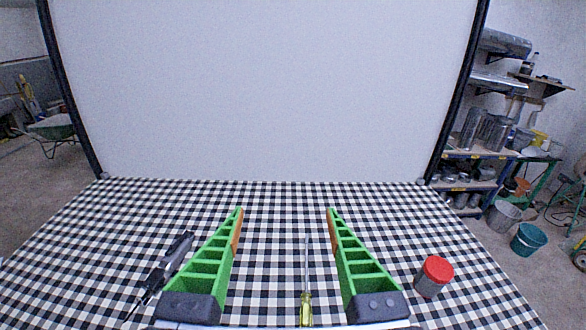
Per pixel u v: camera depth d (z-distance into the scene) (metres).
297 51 0.666
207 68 0.679
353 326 0.085
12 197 1.730
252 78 0.704
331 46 0.661
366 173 0.924
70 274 0.451
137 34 0.604
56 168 2.339
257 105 0.753
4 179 1.988
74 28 0.565
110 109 0.726
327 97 0.748
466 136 1.464
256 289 0.497
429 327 0.409
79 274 0.458
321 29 0.634
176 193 0.813
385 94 0.747
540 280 1.228
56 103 4.157
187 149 0.831
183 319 0.080
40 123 2.435
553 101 1.738
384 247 0.626
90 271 0.473
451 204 1.821
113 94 0.698
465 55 0.668
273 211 0.757
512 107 1.786
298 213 0.753
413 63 0.691
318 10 0.605
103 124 0.755
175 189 0.835
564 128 1.904
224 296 0.105
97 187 0.801
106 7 0.548
